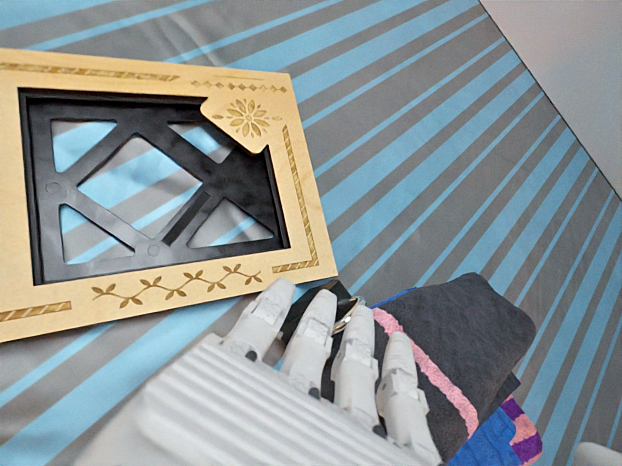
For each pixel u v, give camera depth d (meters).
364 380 0.121
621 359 0.493
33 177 0.252
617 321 0.512
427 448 0.101
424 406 0.127
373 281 0.355
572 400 0.430
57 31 0.291
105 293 0.238
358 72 0.424
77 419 0.232
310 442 0.052
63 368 0.235
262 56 0.371
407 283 0.372
